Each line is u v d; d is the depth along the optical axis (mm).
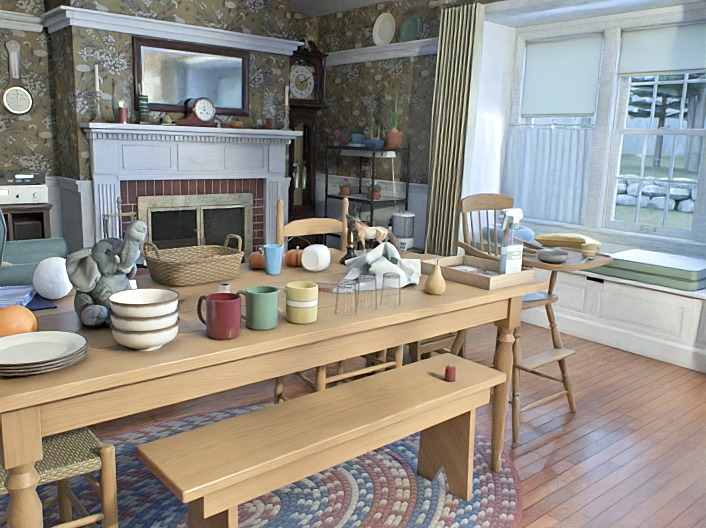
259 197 5130
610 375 3397
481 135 4834
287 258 2325
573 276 4055
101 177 4252
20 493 1224
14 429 1189
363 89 5414
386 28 5110
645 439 2658
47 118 4471
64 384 1180
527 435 2660
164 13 4388
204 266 1997
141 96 4266
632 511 2126
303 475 1620
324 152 5929
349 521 2009
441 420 1973
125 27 4217
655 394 3152
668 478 2347
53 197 4586
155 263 1974
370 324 1675
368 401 1872
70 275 1524
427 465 2266
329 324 1618
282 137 4992
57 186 4591
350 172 5663
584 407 2966
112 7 4159
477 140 4813
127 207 4439
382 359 2786
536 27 4731
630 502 2179
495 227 2960
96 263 1508
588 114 4486
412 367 2168
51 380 1196
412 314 1777
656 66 4096
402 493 2179
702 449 2585
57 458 1469
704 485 2306
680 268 3547
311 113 5684
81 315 1501
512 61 4924
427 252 4723
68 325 1539
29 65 4341
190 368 1346
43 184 4153
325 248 2250
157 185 4554
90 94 4163
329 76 5755
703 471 2407
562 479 2316
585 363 3574
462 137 4402
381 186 5258
